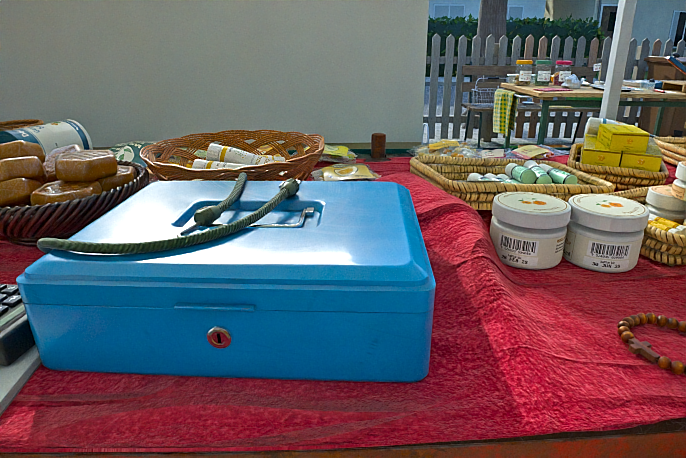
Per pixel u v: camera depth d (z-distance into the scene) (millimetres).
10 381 330
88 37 1262
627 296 456
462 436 295
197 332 331
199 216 392
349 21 1267
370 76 1324
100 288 321
